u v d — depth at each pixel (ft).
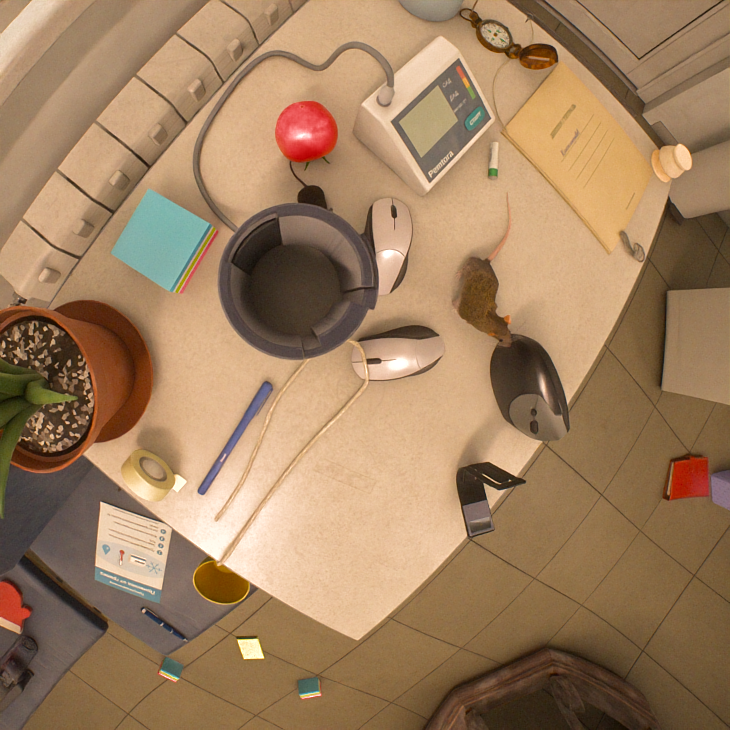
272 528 1.315
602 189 1.348
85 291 1.348
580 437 3.714
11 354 0.987
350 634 1.295
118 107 1.517
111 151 1.530
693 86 2.981
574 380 1.334
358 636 1.294
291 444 1.328
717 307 2.812
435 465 1.324
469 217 1.357
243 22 1.569
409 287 1.348
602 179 1.350
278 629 3.634
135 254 1.222
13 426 0.789
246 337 0.900
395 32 1.385
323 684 3.591
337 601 1.302
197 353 1.340
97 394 0.932
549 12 3.914
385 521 1.316
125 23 1.382
